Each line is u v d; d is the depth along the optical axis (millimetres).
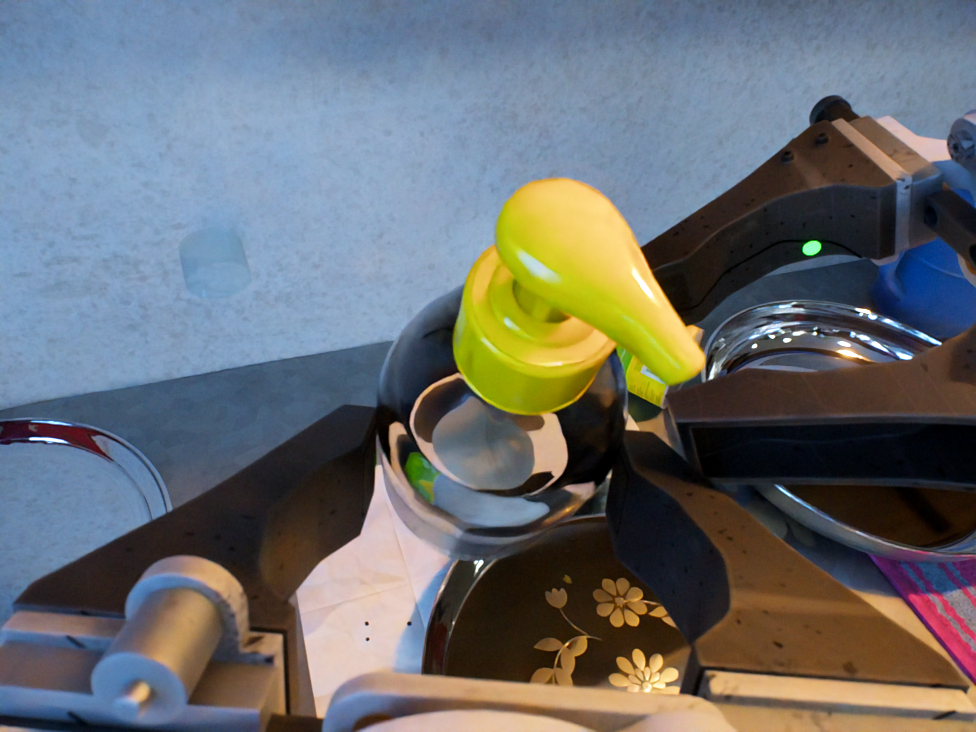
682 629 141
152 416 548
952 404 130
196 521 122
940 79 657
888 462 151
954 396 131
